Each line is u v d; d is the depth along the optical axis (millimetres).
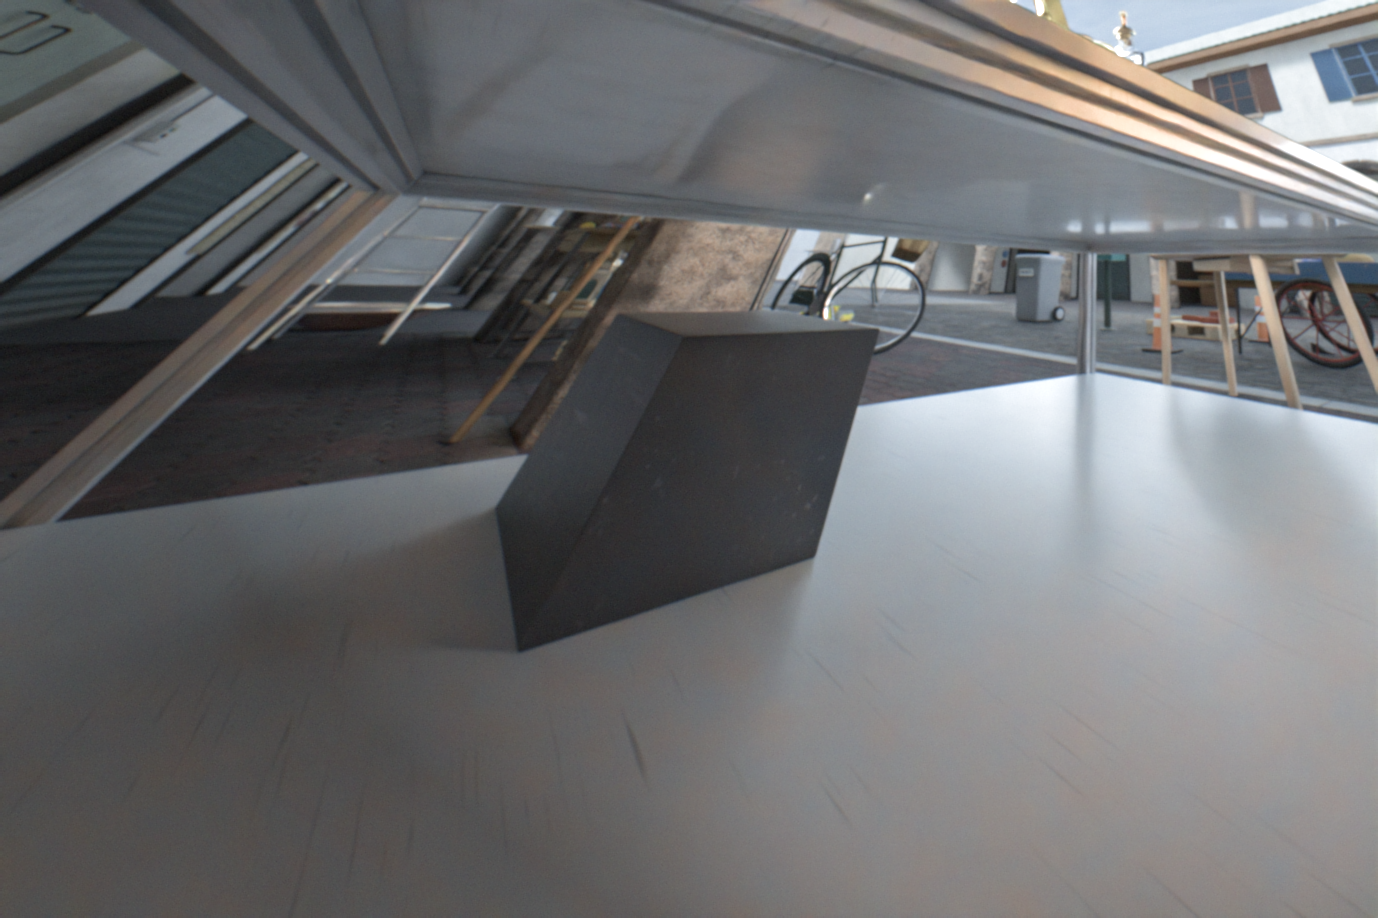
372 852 248
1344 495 718
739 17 185
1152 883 247
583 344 1503
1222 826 274
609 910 229
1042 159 564
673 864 247
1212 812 281
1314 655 404
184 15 217
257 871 238
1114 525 605
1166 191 735
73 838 249
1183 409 1169
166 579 443
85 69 2521
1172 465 810
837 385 600
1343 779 303
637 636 397
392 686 343
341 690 338
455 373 2127
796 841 259
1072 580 492
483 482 657
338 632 389
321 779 281
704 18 191
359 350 2539
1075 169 609
